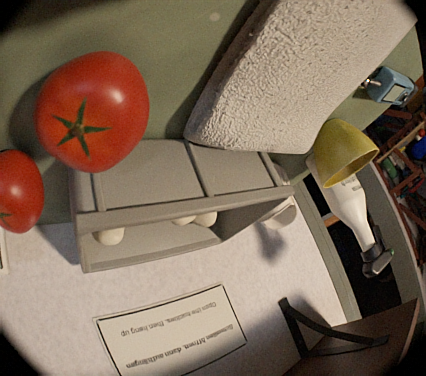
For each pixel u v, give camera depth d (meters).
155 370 0.221
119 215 0.143
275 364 0.302
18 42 0.072
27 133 0.128
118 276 0.278
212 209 0.183
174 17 0.108
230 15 0.118
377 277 1.515
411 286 0.941
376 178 1.219
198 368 0.249
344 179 0.333
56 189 0.201
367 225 0.333
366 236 0.324
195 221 0.316
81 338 0.201
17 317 0.164
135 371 0.208
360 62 0.160
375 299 2.432
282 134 0.214
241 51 0.134
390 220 1.120
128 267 0.292
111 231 0.223
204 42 0.132
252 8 0.116
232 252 0.397
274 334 0.340
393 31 0.126
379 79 0.219
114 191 0.154
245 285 0.372
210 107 0.166
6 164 0.108
